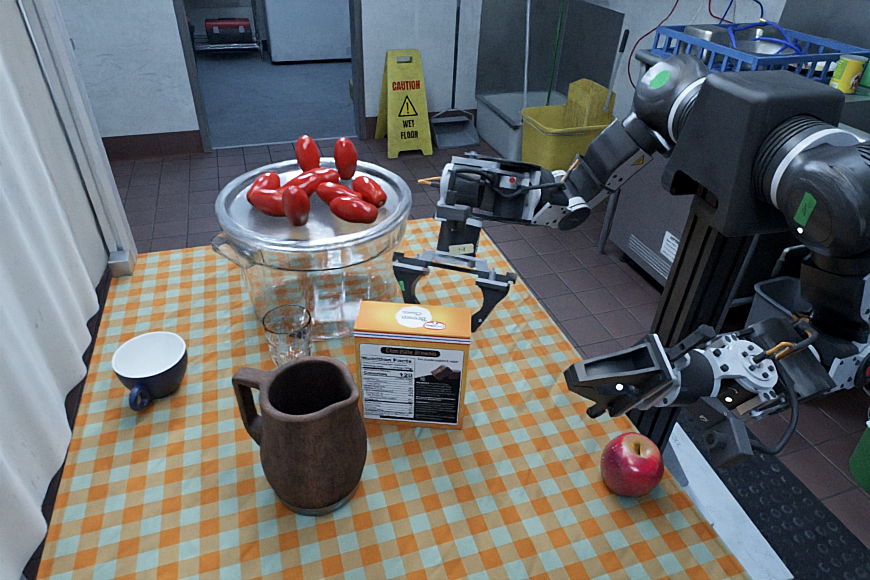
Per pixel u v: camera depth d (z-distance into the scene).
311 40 5.225
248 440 0.789
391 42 3.513
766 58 1.732
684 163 0.721
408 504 0.715
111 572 0.633
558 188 0.857
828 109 0.618
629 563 0.662
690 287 0.793
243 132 3.840
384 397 0.787
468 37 3.650
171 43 3.136
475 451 0.786
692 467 1.130
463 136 3.905
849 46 1.925
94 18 2.960
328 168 0.960
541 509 0.716
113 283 1.082
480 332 0.998
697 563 0.664
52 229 0.883
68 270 0.928
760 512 1.576
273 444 0.630
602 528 0.697
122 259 1.086
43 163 0.888
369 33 3.441
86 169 1.008
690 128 0.703
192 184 3.161
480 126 3.886
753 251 1.898
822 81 1.858
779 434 1.817
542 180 0.837
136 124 3.308
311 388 0.707
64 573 0.630
